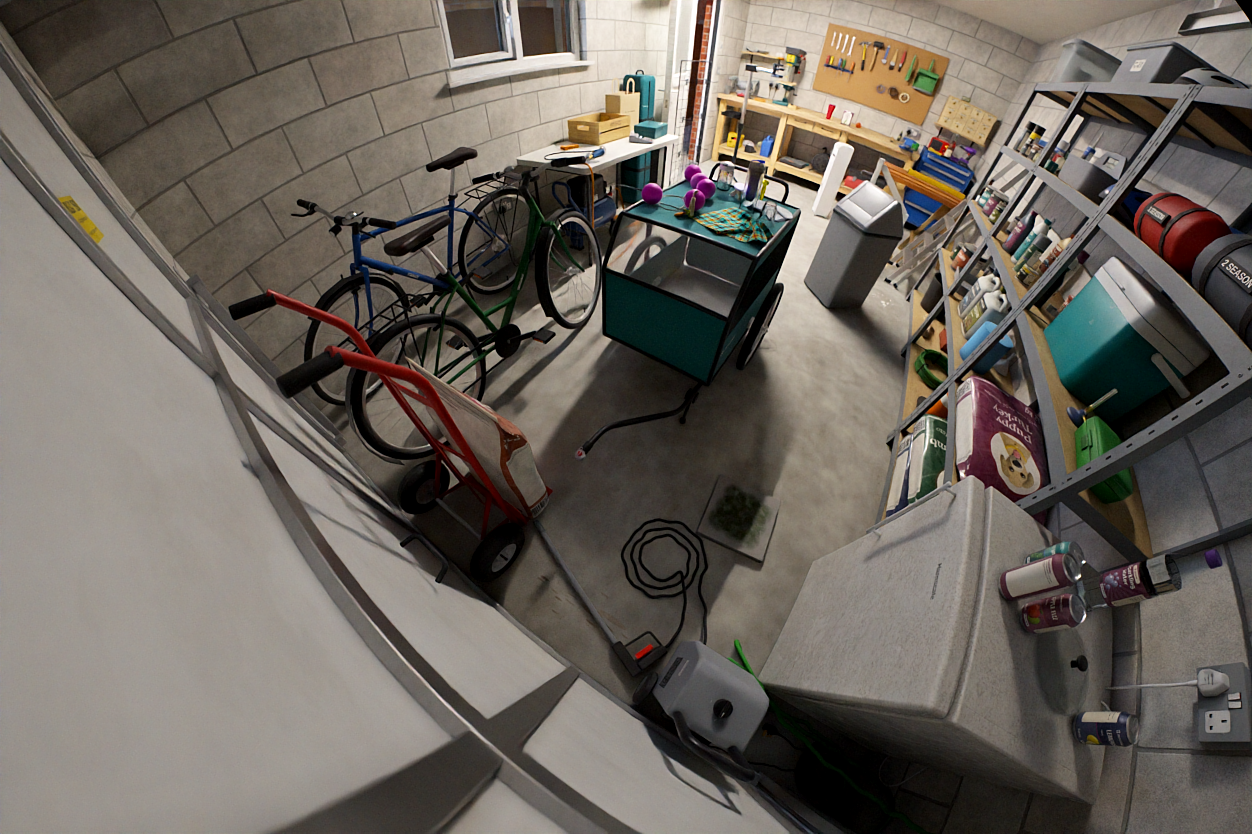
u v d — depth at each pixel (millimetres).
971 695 382
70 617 60
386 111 1152
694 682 779
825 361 1909
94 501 104
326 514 538
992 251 1085
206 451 286
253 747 100
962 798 505
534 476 1231
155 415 223
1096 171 488
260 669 145
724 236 1171
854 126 2696
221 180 806
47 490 76
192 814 54
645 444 1634
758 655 1171
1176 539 293
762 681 1039
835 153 2471
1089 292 524
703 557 1370
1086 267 757
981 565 504
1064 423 529
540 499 1370
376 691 228
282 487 383
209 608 144
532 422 1707
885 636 615
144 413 205
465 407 970
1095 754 260
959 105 1903
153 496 159
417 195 1573
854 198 1666
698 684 776
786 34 2452
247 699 120
